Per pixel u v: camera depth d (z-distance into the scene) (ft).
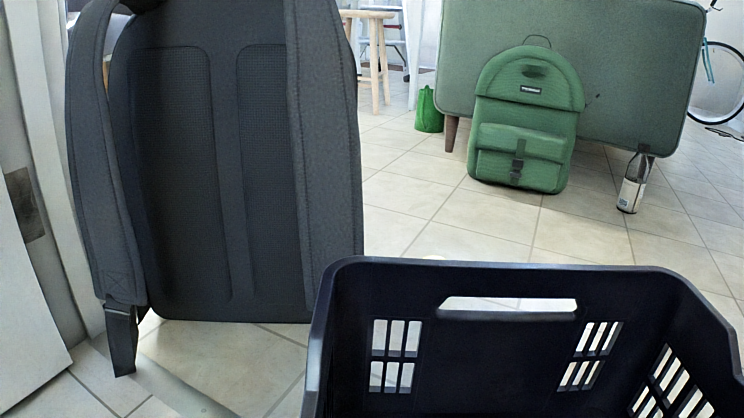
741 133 8.600
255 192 1.563
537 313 1.209
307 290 1.444
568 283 1.136
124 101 1.385
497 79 3.274
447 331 1.223
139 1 1.157
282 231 1.644
